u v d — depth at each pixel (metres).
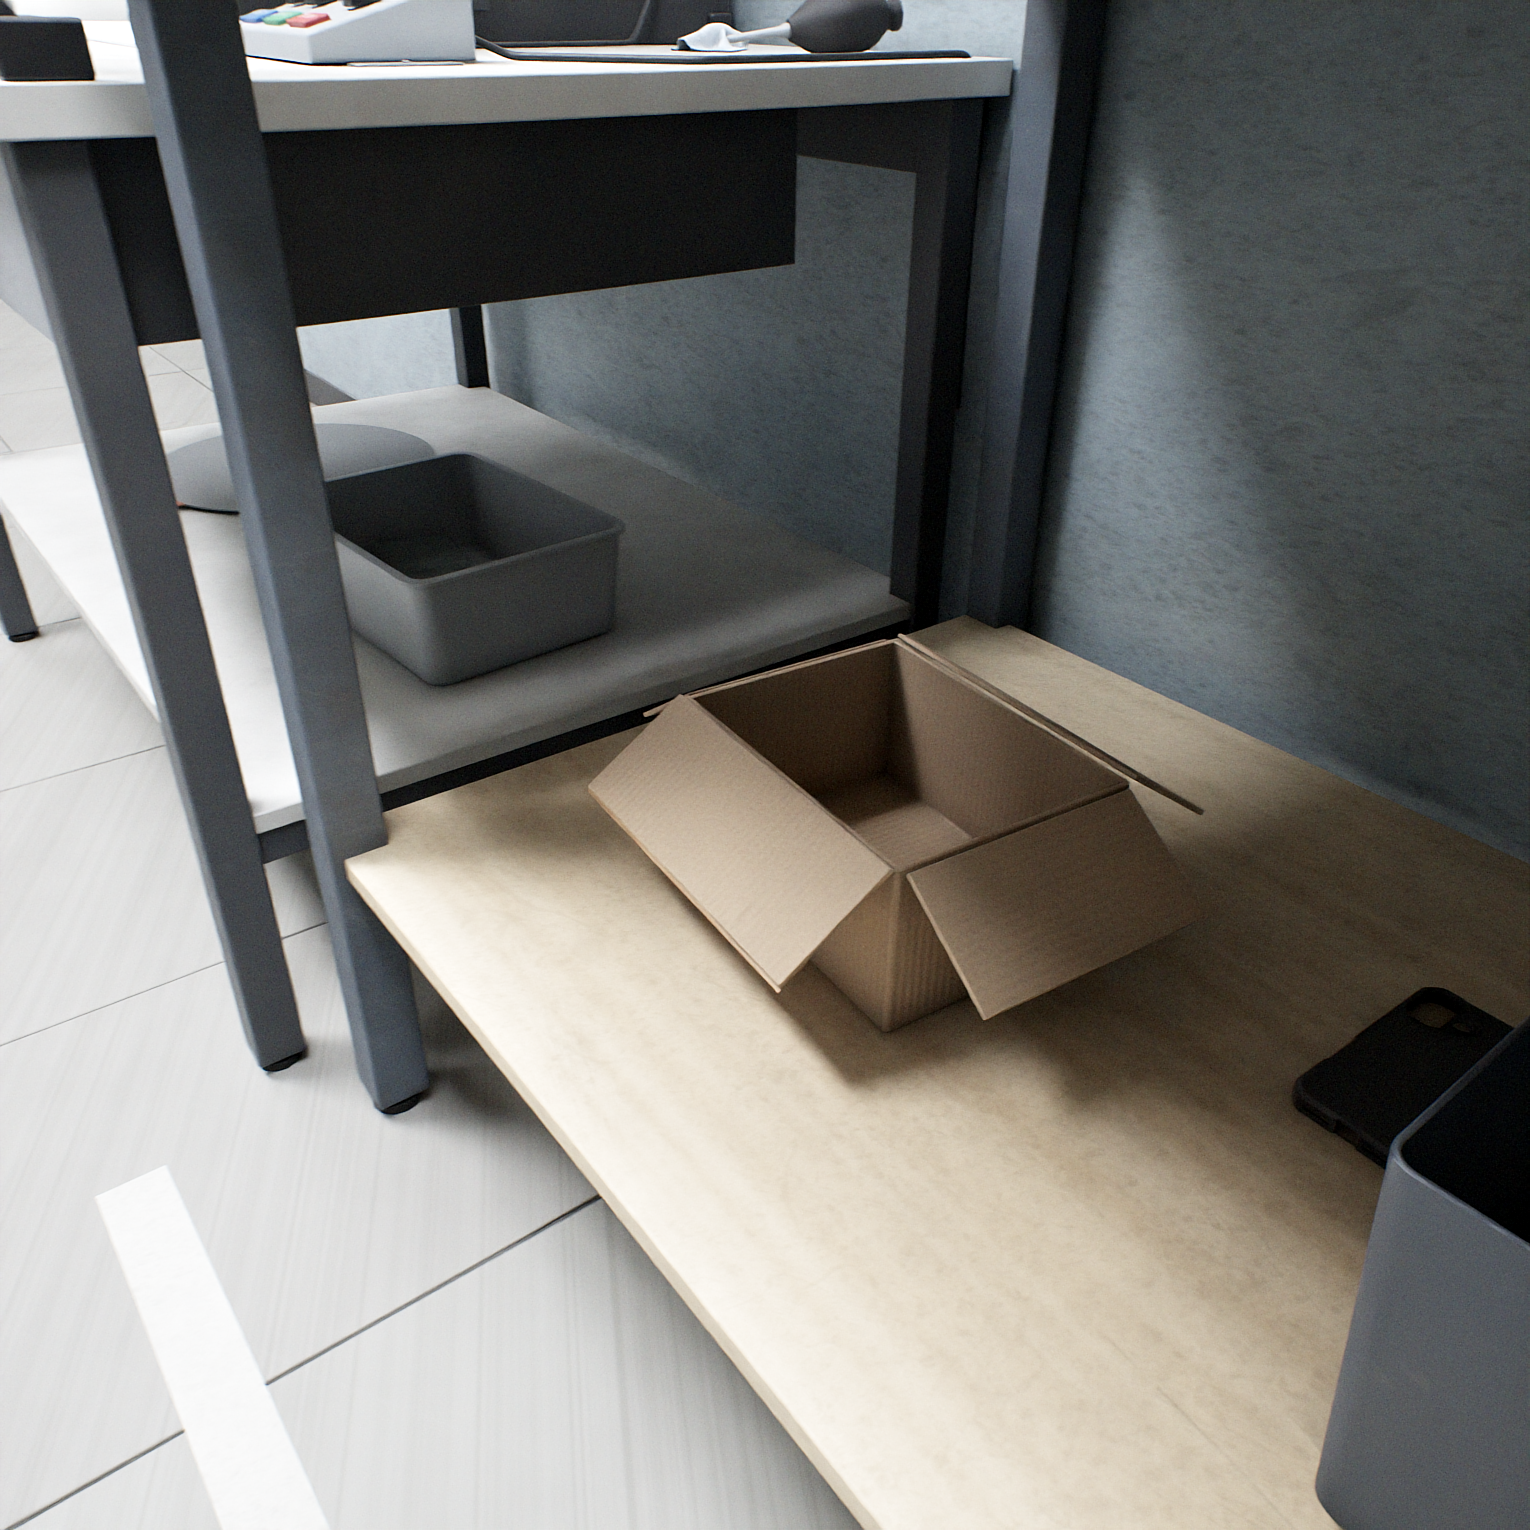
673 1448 0.814
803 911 0.711
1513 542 0.898
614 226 0.986
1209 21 0.959
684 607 1.319
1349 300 0.937
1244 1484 0.537
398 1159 1.011
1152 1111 0.713
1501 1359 0.423
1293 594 1.045
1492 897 0.886
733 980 0.805
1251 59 0.942
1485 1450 0.443
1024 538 1.223
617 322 1.743
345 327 2.561
